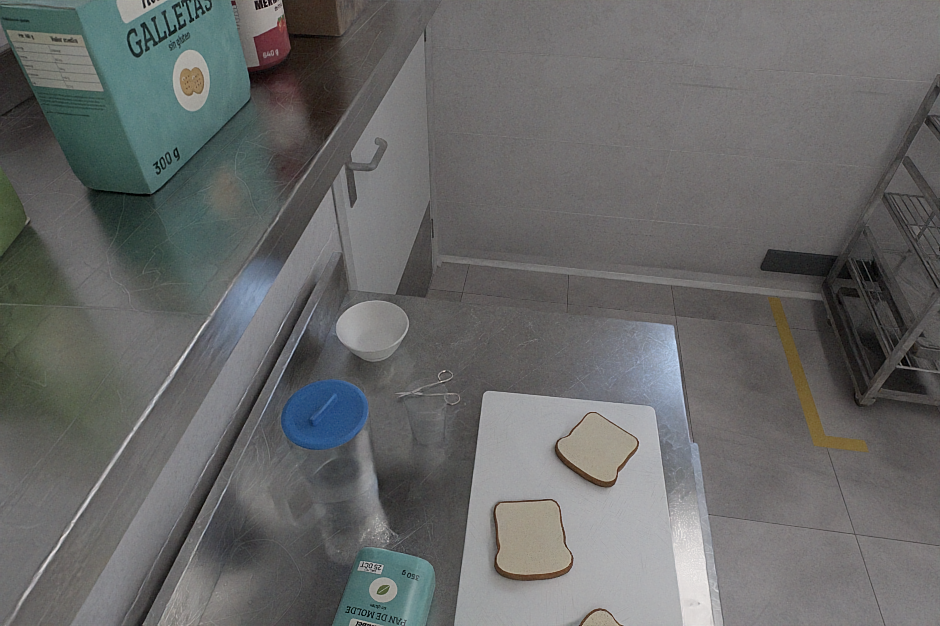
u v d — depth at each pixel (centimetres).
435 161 241.6
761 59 197.5
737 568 173.3
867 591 168.8
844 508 187.3
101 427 26.1
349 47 58.8
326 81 52.8
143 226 36.8
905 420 212.3
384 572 74.5
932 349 187.0
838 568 173.5
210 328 31.2
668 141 221.6
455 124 229.4
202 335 30.5
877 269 220.3
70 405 26.9
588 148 228.1
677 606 80.2
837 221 233.5
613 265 264.0
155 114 38.4
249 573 84.1
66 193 39.4
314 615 80.2
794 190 227.4
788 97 204.5
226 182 40.6
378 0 69.6
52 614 22.3
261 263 36.2
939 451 203.0
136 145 37.1
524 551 84.1
